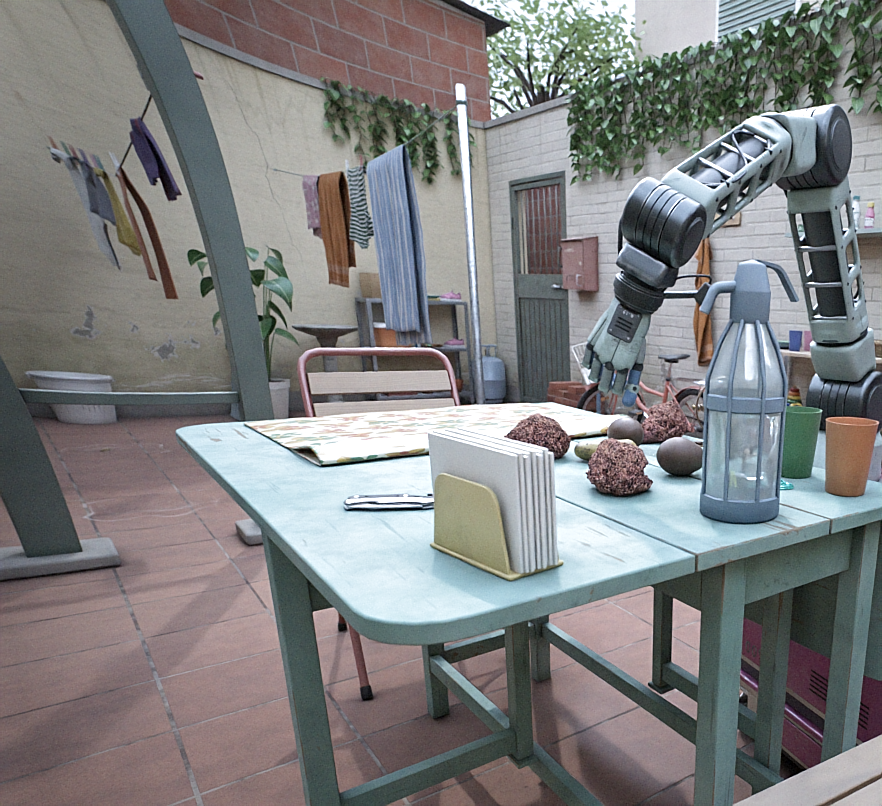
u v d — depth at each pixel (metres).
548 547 0.686
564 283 5.646
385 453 1.111
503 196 6.360
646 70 4.614
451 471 0.706
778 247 4.167
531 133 5.850
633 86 4.721
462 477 0.695
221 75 5.208
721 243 4.498
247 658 1.986
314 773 1.051
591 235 5.496
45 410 5.045
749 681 1.658
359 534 0.774
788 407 1.141
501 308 6.762
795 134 1.006
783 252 4.146
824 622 1.262
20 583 2.437
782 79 3.911
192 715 1.720
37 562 2.477
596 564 0.714
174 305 5.273
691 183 0.862
